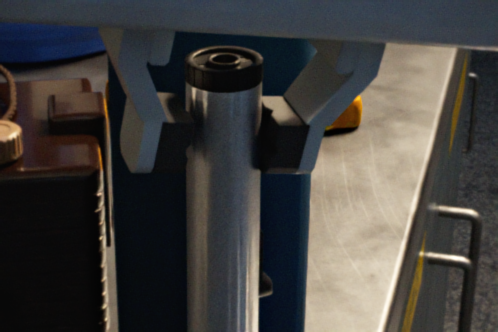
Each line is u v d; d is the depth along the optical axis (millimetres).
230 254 350
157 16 293
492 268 2322
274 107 343
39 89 519
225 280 354
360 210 600
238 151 337
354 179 631
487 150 2813
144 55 306
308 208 419
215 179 340
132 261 411
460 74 1130
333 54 329
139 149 322
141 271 409
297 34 311
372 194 616
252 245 354
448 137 1043
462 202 2572
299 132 337
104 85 744
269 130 340
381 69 776
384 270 548
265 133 345
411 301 811
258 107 337
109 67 394
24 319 471
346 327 505
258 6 301
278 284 412
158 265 403
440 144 724
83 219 457
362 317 512
